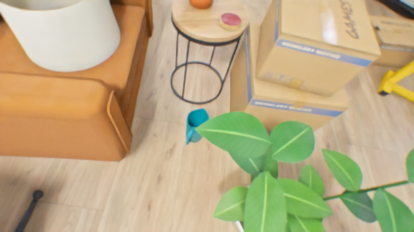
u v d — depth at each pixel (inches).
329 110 34.98
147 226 35.98
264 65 32.17
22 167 38.92
